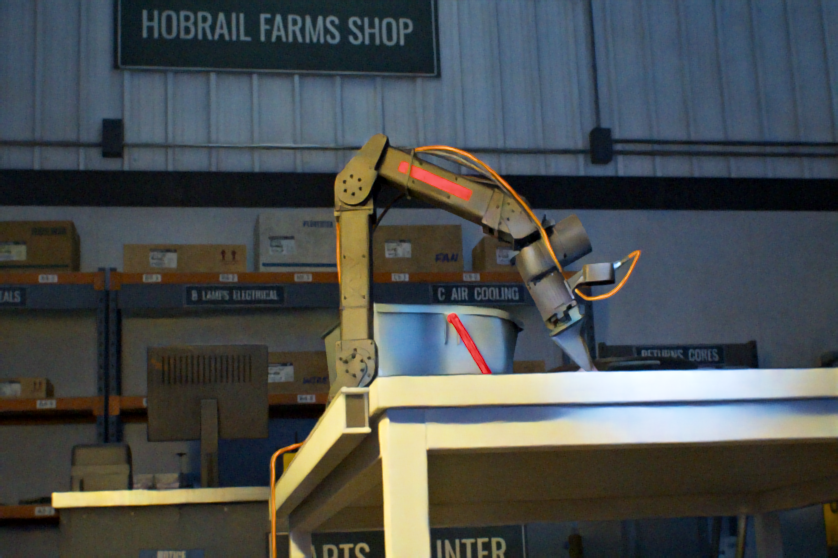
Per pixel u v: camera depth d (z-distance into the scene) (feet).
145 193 22.727
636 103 24.883
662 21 25.346
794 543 23.646
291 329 22.776
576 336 6.578
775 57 25.637
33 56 22.940
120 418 21.746
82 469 14.322
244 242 22.942
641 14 25.269
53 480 21.535
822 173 25.299
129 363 22.150
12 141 22.412
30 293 20.443
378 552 14.344
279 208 23.184
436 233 22.040
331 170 23.504
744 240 24.704
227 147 23.112
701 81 25.231
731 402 4.597
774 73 25.560
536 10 24.903
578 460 6.296
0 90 22.710
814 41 25.860
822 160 25.358
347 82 23.906
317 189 23.308
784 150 25.252
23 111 22.697
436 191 6.724
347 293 6.648
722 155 24.988
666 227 24.468
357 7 24.161
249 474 22.133
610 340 23.805
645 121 24.839
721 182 24.786
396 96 24.024
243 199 23.024
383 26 24.177
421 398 4.370
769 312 24.493
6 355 21.809
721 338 24.209
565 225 6.641
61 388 21.861
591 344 21.948
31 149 22.596
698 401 4.575
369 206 6.714
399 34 24.203
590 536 14.825
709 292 24.355
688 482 7.846
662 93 25.016
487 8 24.725
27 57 22.917
